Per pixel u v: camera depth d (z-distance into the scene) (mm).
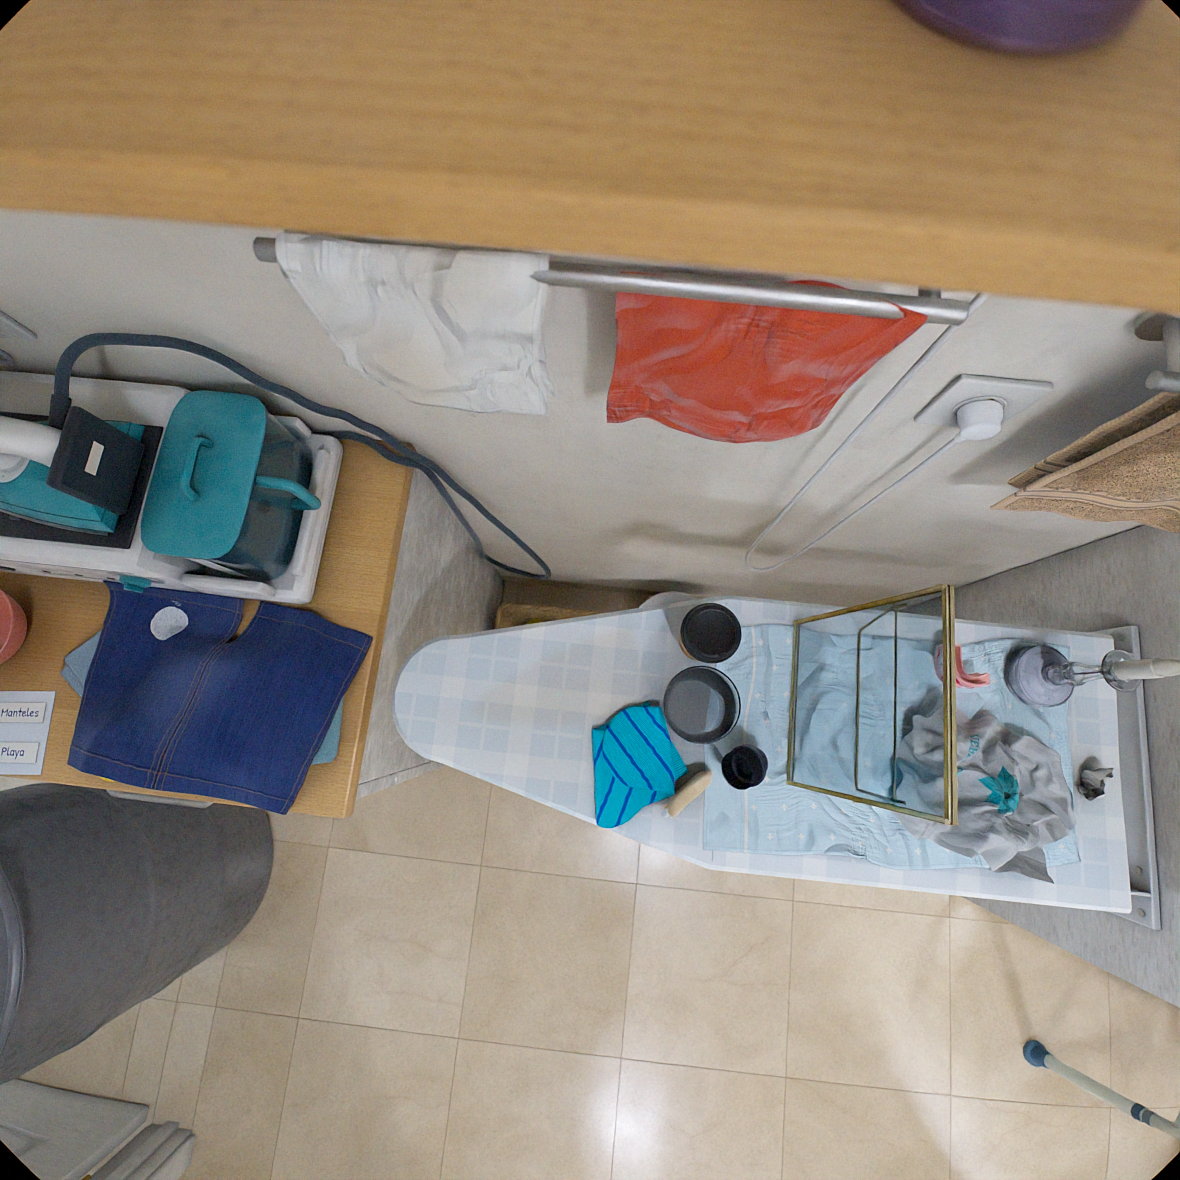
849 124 154
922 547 1012
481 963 1481
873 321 361
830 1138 1402
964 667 741
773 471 779
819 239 154
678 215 152
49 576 739
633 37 160
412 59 159
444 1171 1388
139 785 668
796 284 351
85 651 739
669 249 163
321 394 699
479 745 722
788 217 149
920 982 1471
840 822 703
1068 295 163
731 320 378
